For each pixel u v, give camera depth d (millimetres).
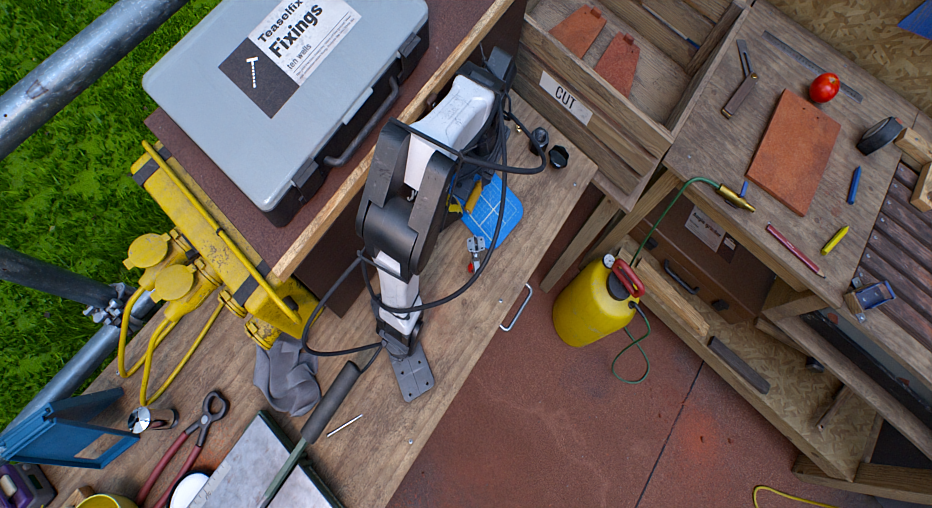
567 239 1808
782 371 1444
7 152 573
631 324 1719
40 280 756
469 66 572
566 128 976
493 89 542
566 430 1591
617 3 1084
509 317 1701
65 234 4252
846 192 1007
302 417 760
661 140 797
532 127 955
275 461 669
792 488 1575
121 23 606
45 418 604
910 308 932
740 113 1057
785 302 1048
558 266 1478
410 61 582
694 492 1552
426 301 831
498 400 1609
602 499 1531
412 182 465
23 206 4317
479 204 891
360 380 783
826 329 1064
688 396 1648
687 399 1644
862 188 1012
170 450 721
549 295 1735
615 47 1060
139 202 4387
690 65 1044
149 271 669
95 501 664
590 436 1590
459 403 1599
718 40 959
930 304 936
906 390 999
